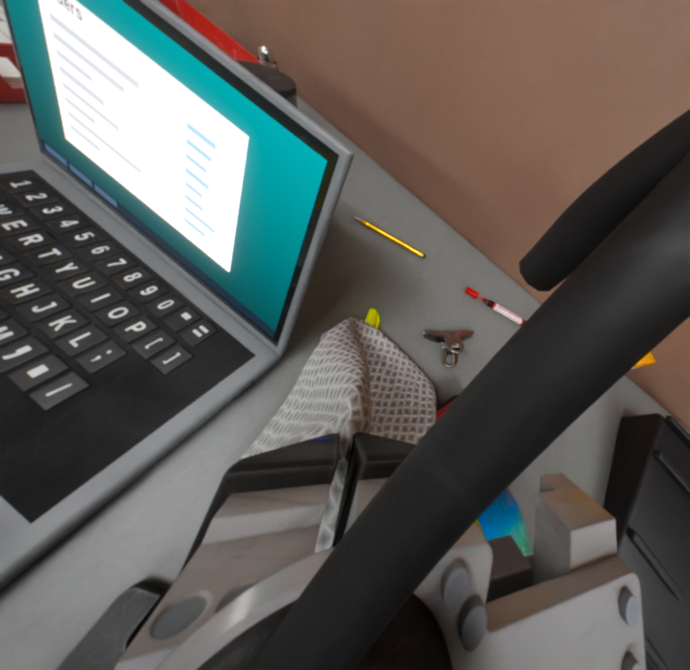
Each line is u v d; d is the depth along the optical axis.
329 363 0.171
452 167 0.408
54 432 0.148
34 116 0.210
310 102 0.512
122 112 0.175
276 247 0.173
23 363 0.158
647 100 0.245
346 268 0.317
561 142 0.304
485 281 0.418
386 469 0.071
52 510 0.134
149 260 0.219
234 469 0.059
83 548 0.138
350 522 0.060
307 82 0.486
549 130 0.304
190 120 0.158
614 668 0.054
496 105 0.322
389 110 0.416
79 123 0.194
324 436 0.102
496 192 0.388
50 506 0.134
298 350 0.240
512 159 0.347
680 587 0.230
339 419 0.112
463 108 0.347
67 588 0.130
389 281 0.334
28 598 0.125
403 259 0.368
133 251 0.218
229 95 0.143
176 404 0.175
